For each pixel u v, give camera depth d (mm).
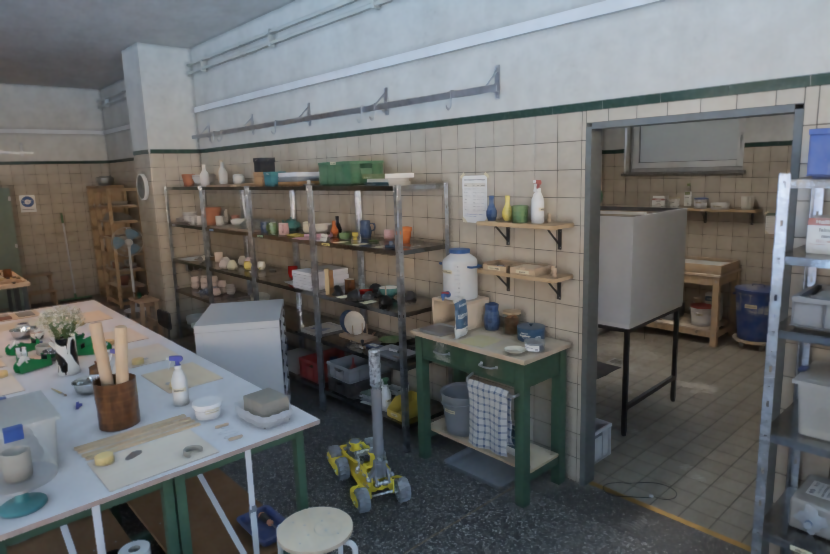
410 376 4446
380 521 3115
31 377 3242
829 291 2168
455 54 3662
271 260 5833
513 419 3729
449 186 3861
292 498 3364
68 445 2390
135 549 2268
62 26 5471
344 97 4572
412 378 4432
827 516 2166
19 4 4758
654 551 2804
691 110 2660
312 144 4998
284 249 5608
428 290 4158
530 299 3494
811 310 2074
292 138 5217
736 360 5450
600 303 3968
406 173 3799
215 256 6182
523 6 3245
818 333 2046
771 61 2400
